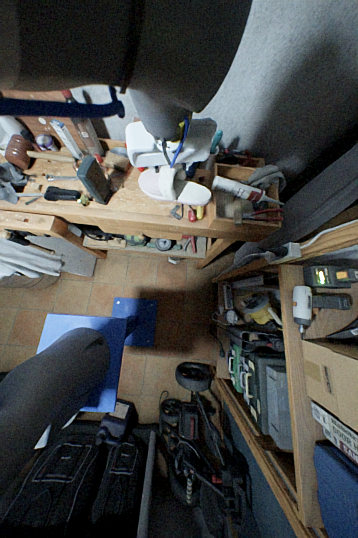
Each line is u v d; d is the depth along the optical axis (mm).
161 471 1057
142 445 1031
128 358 1220
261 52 430
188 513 920
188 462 776
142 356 1230
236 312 1136
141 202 614
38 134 675
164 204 618
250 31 400
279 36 402
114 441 873
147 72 95
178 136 243
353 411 324
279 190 632
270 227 551
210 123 258
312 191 634
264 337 893
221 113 578
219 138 535
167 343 1265
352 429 341
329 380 385
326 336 480
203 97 143
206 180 661
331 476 354
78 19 63
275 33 398
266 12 372
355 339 456
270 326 834
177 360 1238
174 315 1325
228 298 1153
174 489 846
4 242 705
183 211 615
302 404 432
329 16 369
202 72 115
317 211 652
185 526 868
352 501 312
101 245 1024
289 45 414
